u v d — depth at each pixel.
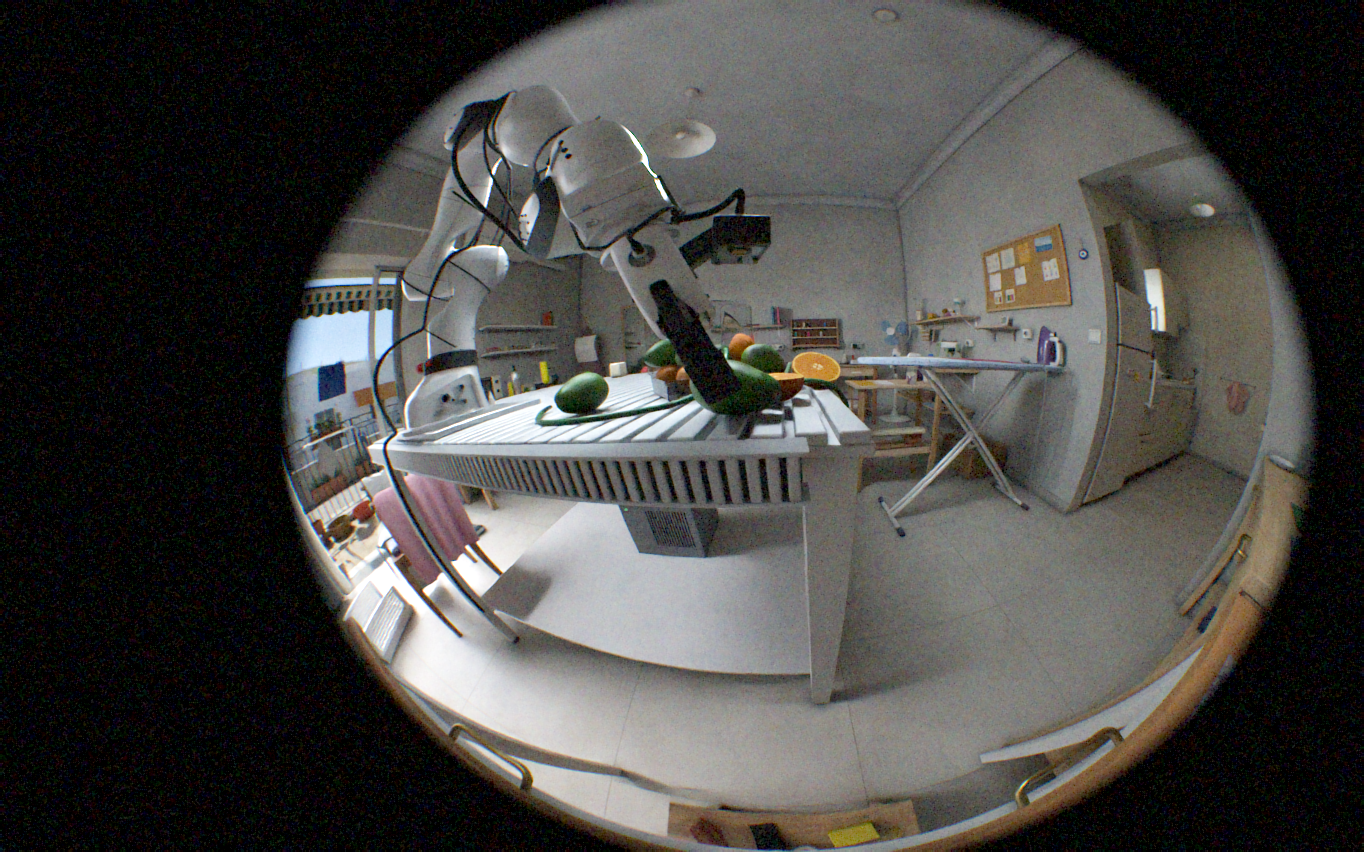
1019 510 1.283
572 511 1.052
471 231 0.865
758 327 3.059
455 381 0.266
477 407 0.320
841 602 0.278
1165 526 0.680
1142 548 0.649
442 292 0.213
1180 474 1.044
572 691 0.347
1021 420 1.576
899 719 0.372
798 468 0.176
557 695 0.306
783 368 0.427
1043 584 0.738
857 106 0.994
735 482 0.178
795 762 0.258
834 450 0.206
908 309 3.162
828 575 0.260
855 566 1.061
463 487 1.188
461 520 0.559
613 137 0.108
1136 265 0.764
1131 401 0.947
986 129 0.857
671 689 0.469
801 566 0.812
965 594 0.811
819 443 0.204
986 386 1.941
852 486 0.228
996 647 0.539
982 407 2.016
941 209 1.912
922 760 0.215
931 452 1.640
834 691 0.499
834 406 0.285
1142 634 0.264
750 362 0.401
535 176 0.158
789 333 3.230
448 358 0.249
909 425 3.088
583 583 0.640
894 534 1.256
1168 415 1.071
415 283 0.144
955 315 2.056
